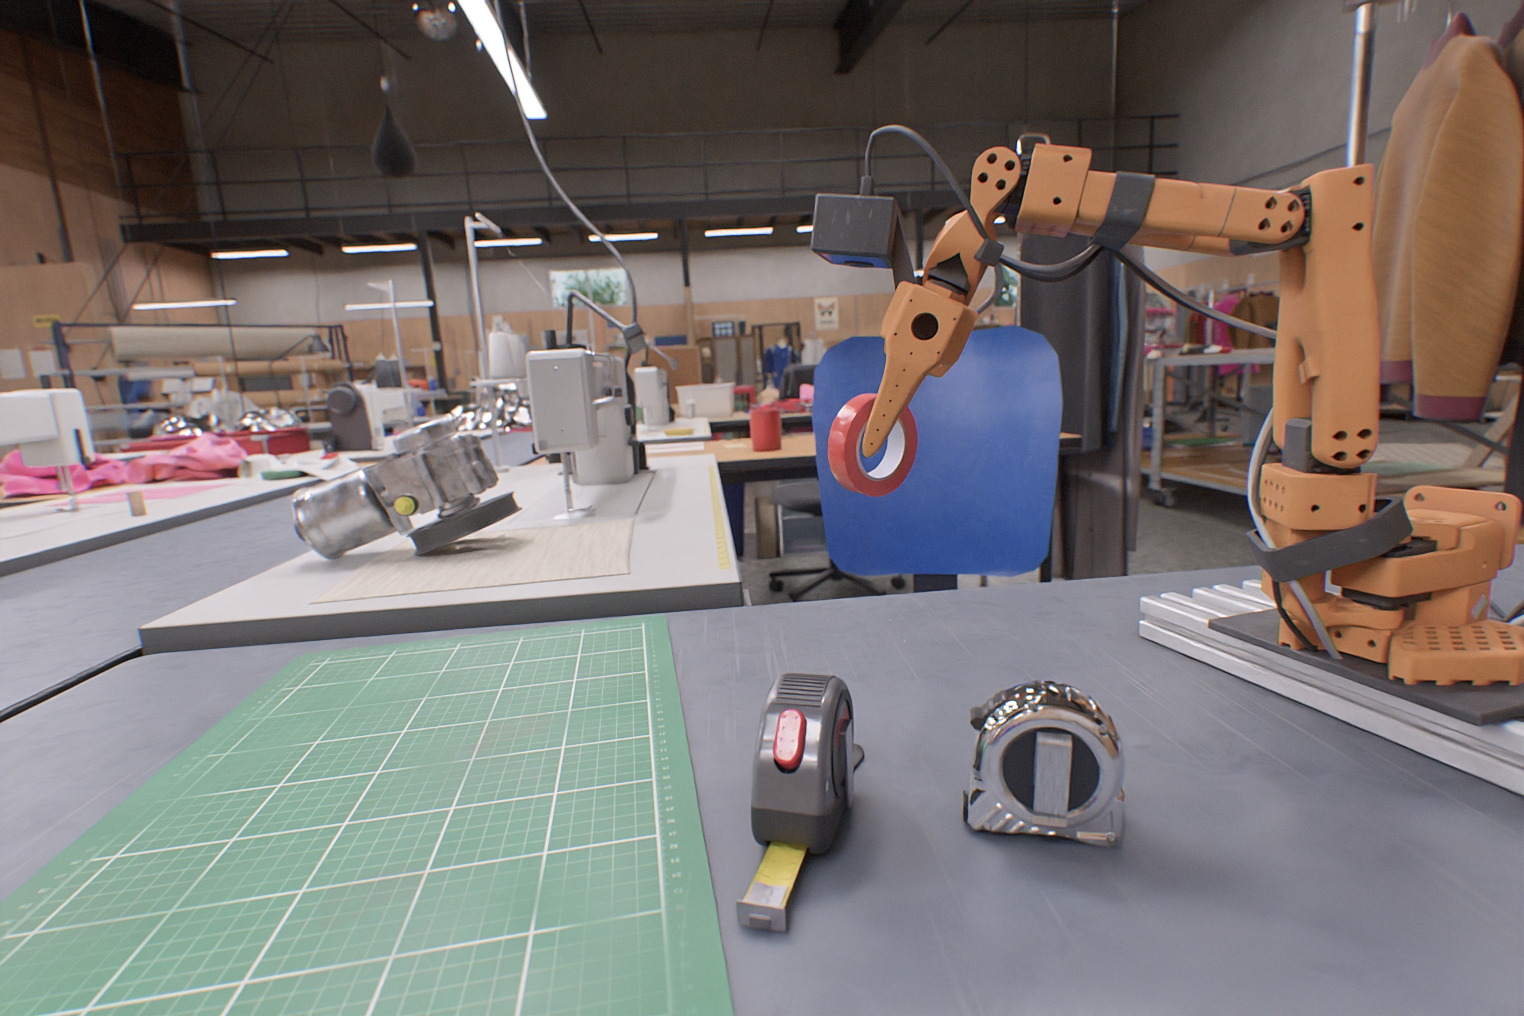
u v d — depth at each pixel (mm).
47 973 279
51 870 342
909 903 292
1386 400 1831
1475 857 299
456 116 13961
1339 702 411
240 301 14236
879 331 15287
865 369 1366
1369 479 373
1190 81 12653
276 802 389
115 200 11889
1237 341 8466
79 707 536
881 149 14668
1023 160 395
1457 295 1371
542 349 14822
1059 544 2460
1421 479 3697
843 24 13863
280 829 364
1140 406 2079
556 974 264
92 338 7584
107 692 562
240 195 13910
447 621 677
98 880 332
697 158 14428
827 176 14678
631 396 1534
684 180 14481
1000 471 1309
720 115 14323
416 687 531
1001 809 325
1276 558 389
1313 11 10126
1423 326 1424
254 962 278
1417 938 260
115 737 483
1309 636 419
